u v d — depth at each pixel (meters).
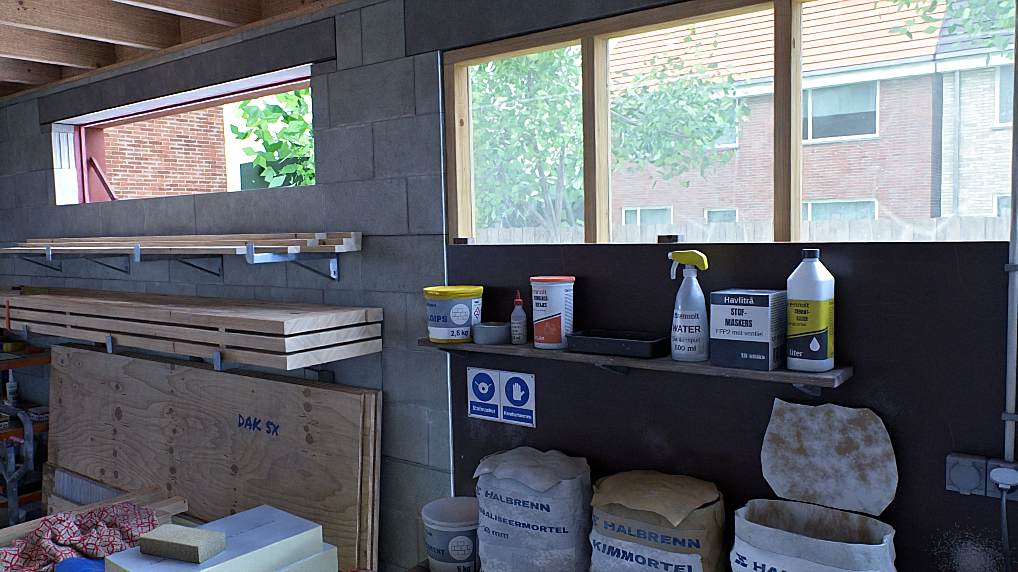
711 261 1.933
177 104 3.744
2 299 3.745
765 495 1.893
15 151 4.551
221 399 3.208
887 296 1.695
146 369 3.574
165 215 3.606
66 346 4.070
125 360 3.693
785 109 1.893
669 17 2.057
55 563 2.370
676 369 1.843
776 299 1.738
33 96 4.353
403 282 2.698
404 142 2.647
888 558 1.588
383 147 2.710
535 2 2.286
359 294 2.841
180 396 3.397
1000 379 1.579
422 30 2.562
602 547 1.922
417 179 2.623
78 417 3.973
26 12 3.079
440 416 2.639
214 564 2.060
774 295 1.728
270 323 2.466
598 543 1.933
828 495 1.771
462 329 2.244
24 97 4.425
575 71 9.560
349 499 2.727
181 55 3.427
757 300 1.716
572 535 2.014
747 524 1.698
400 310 2.719
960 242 1.604
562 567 2.015
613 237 11.691
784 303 1.780
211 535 2.130
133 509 2.768
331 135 2.869
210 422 3.254
